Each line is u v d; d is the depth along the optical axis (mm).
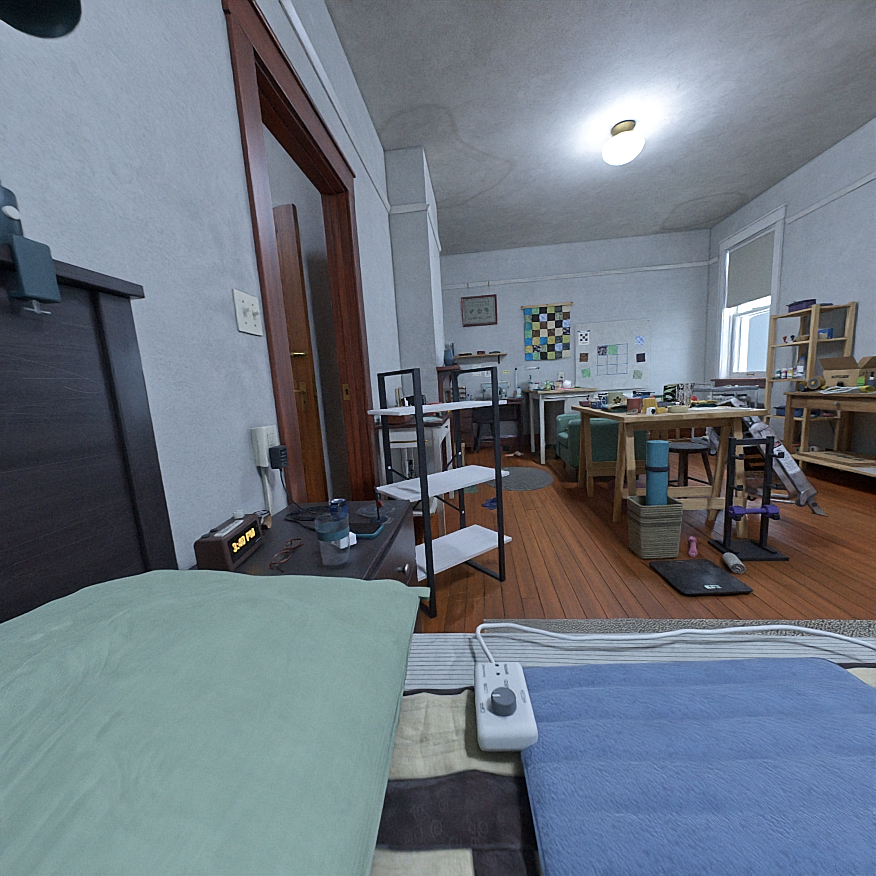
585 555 2049
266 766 203
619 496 2426
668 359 5373
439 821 305
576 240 5203
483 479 1715
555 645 522
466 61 2224
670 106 2707
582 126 2861
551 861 259
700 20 2058
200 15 953
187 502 836
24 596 461
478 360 5639
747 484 2595
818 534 2124
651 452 1924
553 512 2750
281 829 181
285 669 258
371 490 2247
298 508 1169
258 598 329
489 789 329
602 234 5045
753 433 2186
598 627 1444
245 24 1116
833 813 275
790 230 3808
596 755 334
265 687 243
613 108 2690
